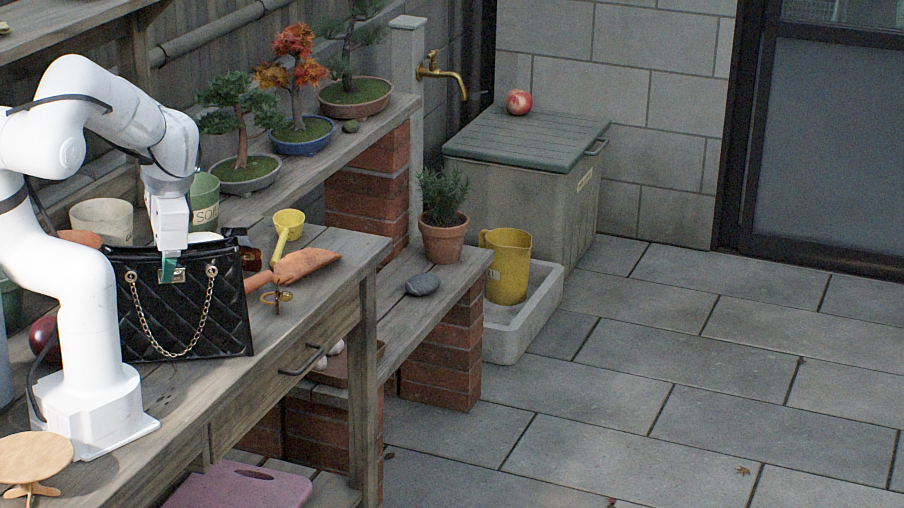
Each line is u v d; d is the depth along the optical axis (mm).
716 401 3714
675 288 4333
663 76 4401
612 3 4367
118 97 1792
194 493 2724
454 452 3465
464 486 3330
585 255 4544
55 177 1736
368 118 3309
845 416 3656
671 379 3818
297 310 2314
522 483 3346
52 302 2327
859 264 4420
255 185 2850
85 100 1739
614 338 4027
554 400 3703
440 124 4709
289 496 2720
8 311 2200
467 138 4283
